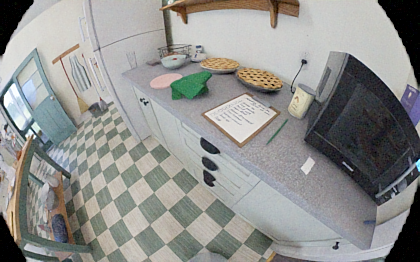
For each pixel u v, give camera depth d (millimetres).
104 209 874
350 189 174
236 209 732
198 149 596
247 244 732
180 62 675
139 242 722
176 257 669
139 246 695
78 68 1283
